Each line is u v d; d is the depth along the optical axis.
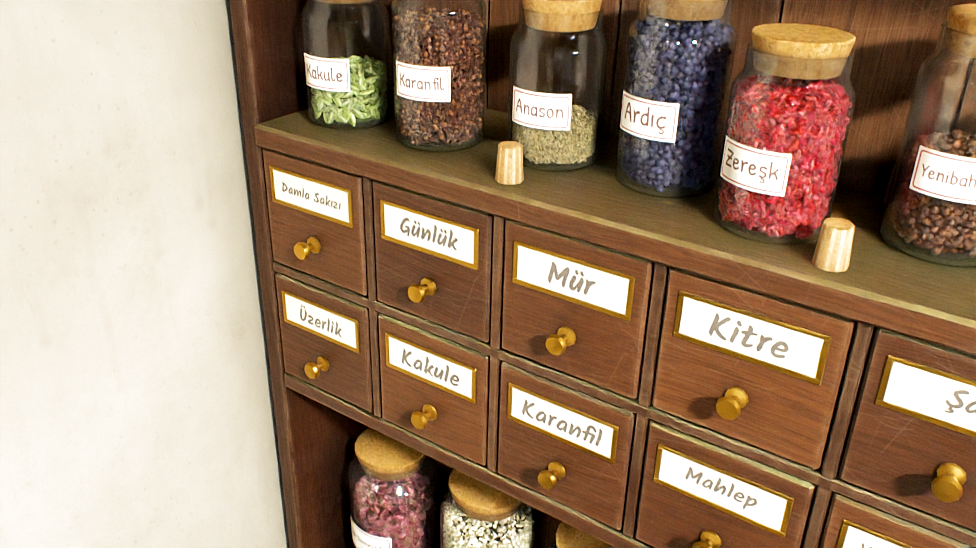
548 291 0.684
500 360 0.751
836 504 0.604
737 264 0.575
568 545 0.892
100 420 0.813
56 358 0.757
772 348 0.589
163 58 0.761
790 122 0.554
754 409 0.615
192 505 0.943
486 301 0.730
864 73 0.660
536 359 0.720
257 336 0.953
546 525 1.053
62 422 0.780
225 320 0.908
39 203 0.705
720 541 0.675
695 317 0.615
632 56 0.643
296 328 0.902
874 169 0.681
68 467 0.798
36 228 0.709
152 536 0.907
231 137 0.847
